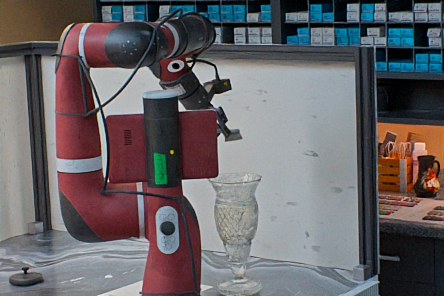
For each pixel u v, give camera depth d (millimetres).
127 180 2682
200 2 4943
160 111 2608
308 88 3382
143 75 3728
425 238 3864
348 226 3376
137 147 2670
